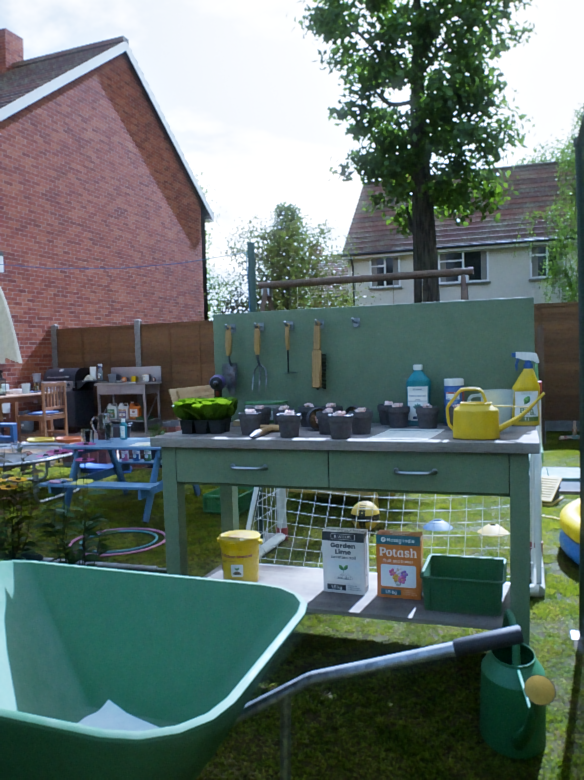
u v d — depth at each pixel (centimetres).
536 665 182.8
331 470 227.6
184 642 143.5
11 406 1080.4
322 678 132.3
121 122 1389.2
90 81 1286.0
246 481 238.6
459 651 126.1
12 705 135.9
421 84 1213.4
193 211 1698.7
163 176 1555.4
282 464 233.5
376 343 275.4
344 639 259.3
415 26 1091.8
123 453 560.8
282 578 273.5
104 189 1331.5
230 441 236.5
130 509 500.2
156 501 527.1
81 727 87.5
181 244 1636.9
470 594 227.9
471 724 194.8
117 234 1374.8
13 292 1087.0
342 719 200.4
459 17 1185.5
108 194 1344.6
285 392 290.2
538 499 316.0
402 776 171.5
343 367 280.7
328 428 239.1
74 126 1239.5
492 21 1040.5
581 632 251.6
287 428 233.5
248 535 271.6
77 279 1248.1
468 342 262.8
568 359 895.1
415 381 258.9
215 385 278.5
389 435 231.3
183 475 247.2
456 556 254.5
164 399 1110.3
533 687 150.2
